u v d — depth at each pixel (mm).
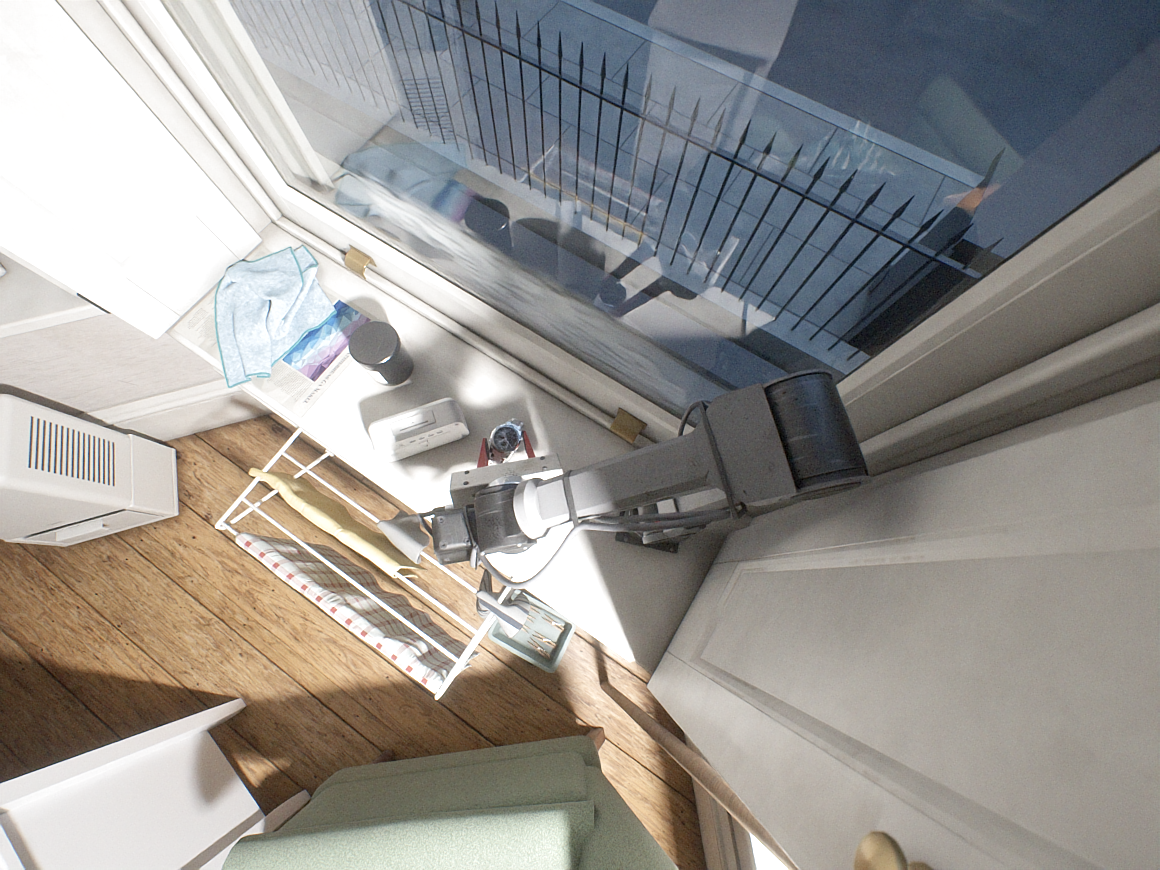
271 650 1260
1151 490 181
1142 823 138
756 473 322
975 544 252
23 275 839
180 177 698
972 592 242
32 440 1005
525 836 656
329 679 1242
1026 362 284
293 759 1183
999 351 288
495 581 1324
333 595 788
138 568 1320
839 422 314
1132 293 225
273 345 799
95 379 1132
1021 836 161
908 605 279
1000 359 292
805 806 251
